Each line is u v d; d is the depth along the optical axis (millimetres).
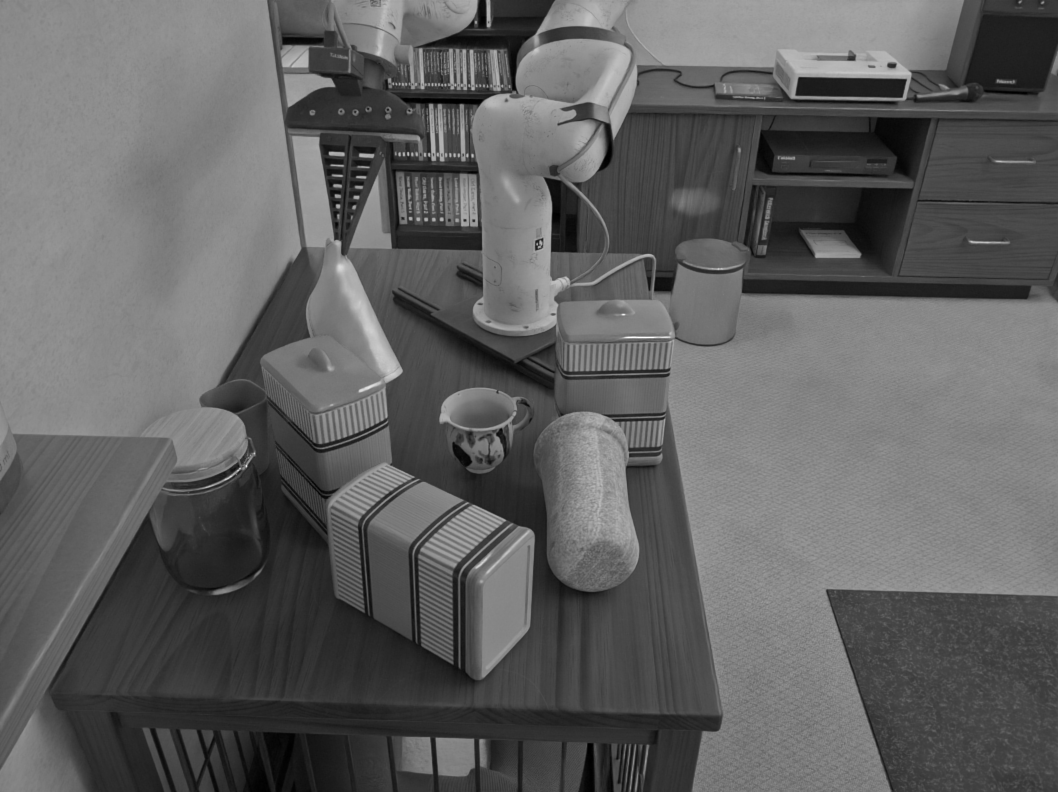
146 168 1009
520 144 1134
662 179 2739
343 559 847
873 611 1820
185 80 1109
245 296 1349
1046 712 1623
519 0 2894
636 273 1509
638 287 1467
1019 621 1801
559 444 967
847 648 1741
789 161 2728
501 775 1255
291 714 806
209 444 831
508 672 824
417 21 985
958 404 2451
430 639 820
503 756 1379
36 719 815
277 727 852
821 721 1610
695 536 2007
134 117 977
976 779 1511
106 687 807
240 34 1299
